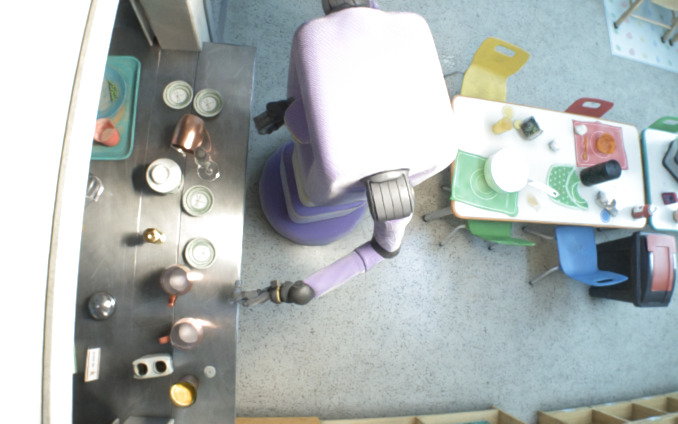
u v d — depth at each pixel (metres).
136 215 1.290
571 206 2.114
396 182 0.978
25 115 0.411
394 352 2.327
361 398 2.254
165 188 1.238
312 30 0.974
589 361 2.586
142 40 1.364
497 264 2.531
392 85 0.985
